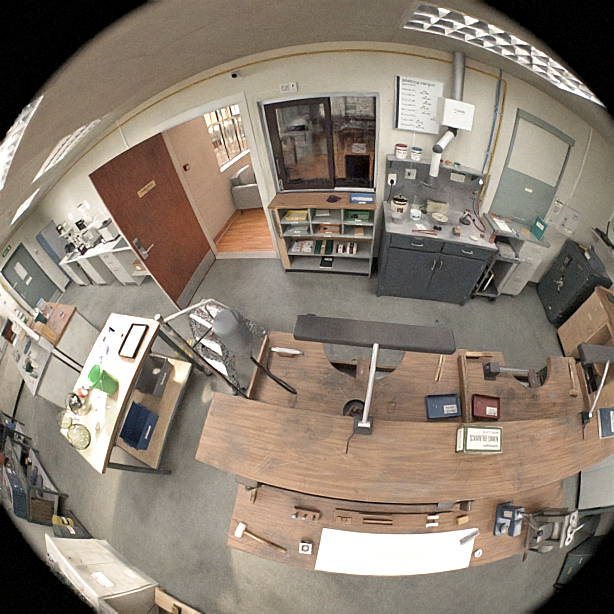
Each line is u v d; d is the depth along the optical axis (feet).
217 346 5.771
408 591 2.945
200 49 1.915
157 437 5.408
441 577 2.999
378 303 8.229
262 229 11.841
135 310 9.505
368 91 4.111
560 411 2.557
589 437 1.385
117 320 5.326
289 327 8.007
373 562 2.221
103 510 4.182
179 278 8.357
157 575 3.119
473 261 6.039
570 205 4.276
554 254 6.206
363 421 2.077
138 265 9.639
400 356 6.975
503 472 1.616
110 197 4.426
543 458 1.536
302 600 3.110
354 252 8.199
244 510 2.876
